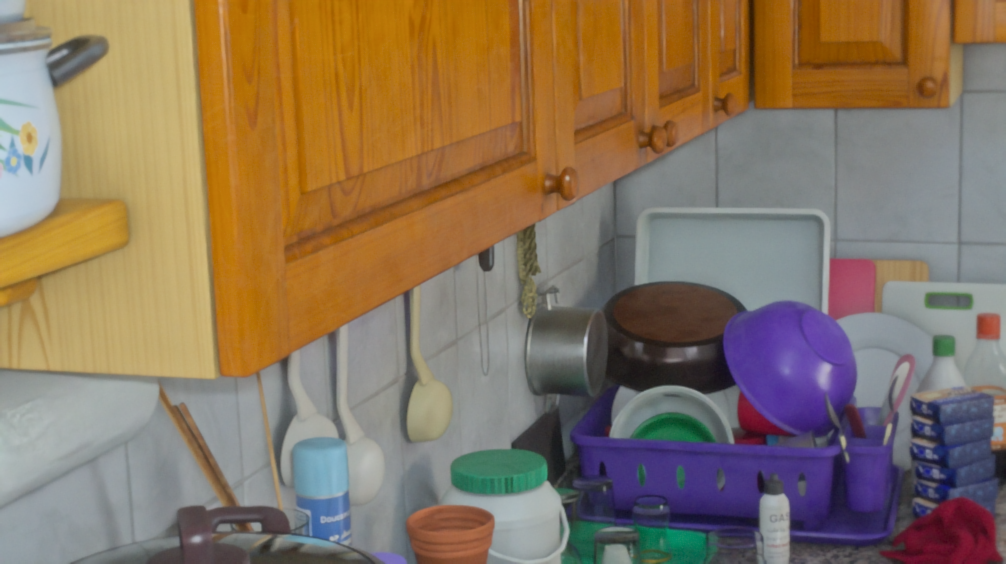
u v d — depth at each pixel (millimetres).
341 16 1120
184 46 973
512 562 1984
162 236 1003
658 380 2561
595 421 2672
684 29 2100
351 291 1145
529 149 1529
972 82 2706
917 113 2743
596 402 2721
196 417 1544
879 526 2498
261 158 1012
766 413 2507
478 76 1380
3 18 857
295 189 1073
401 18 1219
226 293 998
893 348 2767
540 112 1538
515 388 2438
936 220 2766
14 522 1281
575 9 1658
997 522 2505
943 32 2422
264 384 1673
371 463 1821
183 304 1007
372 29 1170
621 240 2947
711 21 2246
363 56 1156
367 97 1165
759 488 2578
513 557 1976
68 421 1137
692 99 2149
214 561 1156
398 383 2009
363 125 1160
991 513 2511
